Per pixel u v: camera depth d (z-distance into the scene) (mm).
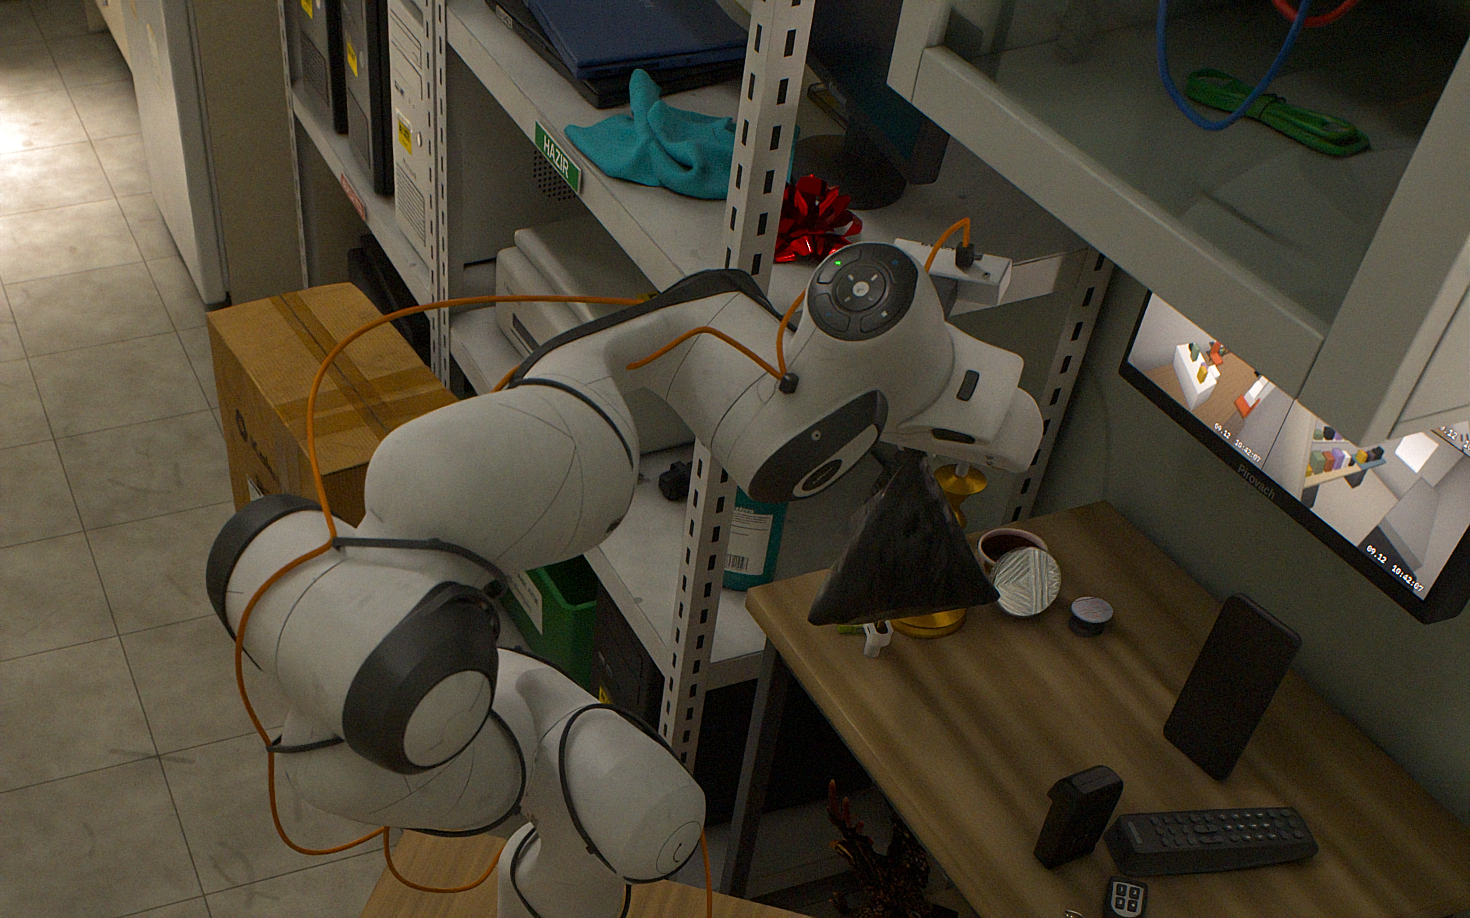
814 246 1595
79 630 2793
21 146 4054
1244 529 1585
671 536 2050
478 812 1109
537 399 953
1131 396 1688
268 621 943
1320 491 1354
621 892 1335
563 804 1191
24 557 2935
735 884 1972
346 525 972
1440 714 1426
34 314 3513
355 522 2311
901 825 1821
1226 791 1445
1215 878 1376
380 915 1589
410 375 2391
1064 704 1526
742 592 1970
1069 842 1363
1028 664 1565
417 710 899
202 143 3201
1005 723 1510
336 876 2395
